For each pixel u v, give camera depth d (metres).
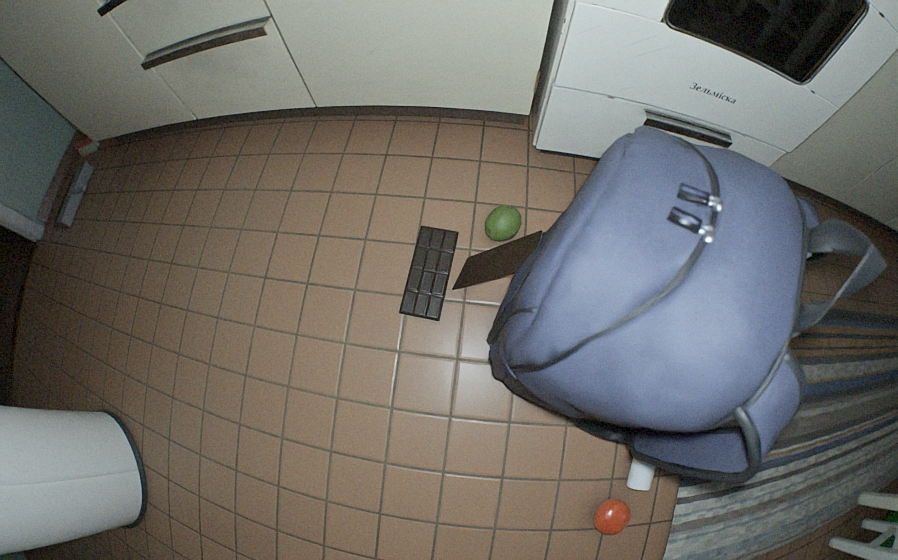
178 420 0.529
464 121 0.717
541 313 0.244
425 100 0.597
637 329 0.202
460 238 0.633
